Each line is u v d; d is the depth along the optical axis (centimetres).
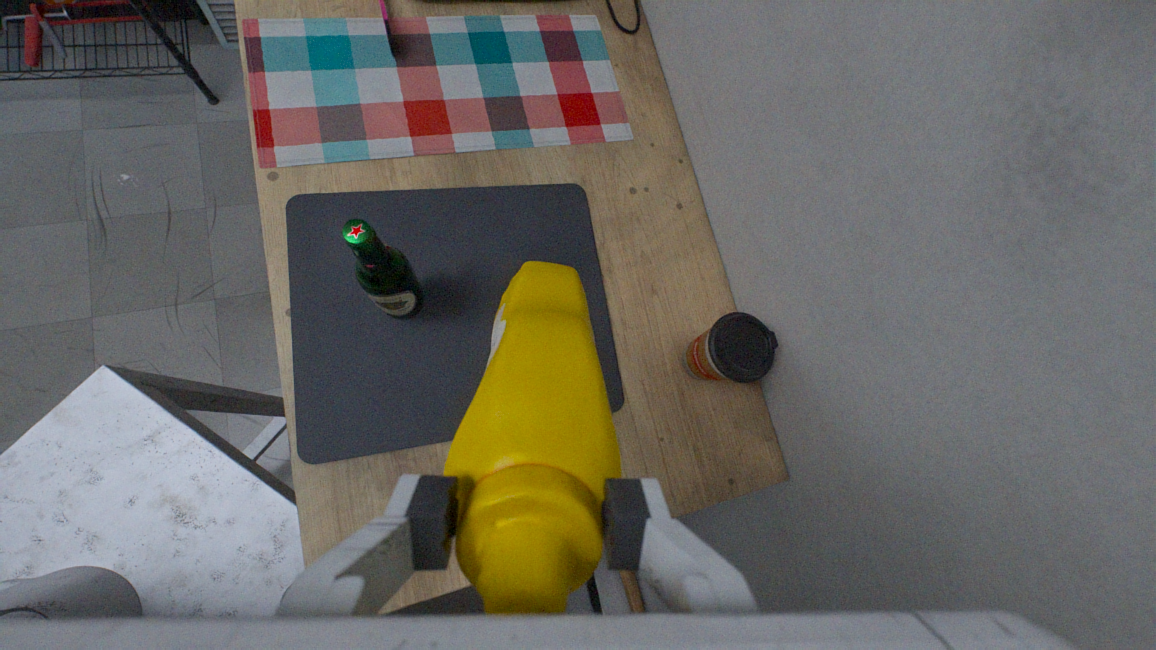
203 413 128.4
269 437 112.7
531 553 10.8
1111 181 29.5
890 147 42.9
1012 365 36.8
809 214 53.6
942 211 39.6
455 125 66.4
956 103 37.1
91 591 49.1
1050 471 35.6
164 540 54.1
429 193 62.8
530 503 11.5
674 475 61.8
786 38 52.0
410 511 10.8
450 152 65.2
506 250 63.4
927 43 38.3
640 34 78.1
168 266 135.0
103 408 55.7
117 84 143.5
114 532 53.2
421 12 69.7
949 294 40.3
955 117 37.3
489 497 11.6
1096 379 32.0
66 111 138.5
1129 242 29.3
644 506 11.5
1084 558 34.6
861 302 49.1
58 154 135.4
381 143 63.3
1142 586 31.8
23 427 119.0
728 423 65.3
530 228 64.9
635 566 11.7
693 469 62.6
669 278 68.5
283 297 56.2
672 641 7.4
